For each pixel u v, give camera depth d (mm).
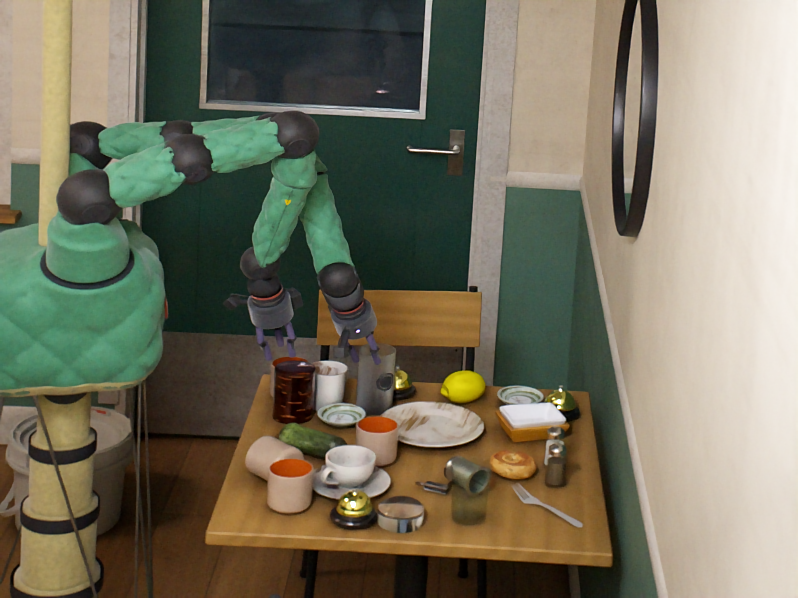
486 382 4675
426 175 4638
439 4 4535
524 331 4646
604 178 3824
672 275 2508
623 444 3083
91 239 2976
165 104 4615
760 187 1809
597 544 2955
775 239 1708
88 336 3058
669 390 2474
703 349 2159
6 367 3044
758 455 1745
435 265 4693
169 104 4615
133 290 3061
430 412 3438
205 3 4549
